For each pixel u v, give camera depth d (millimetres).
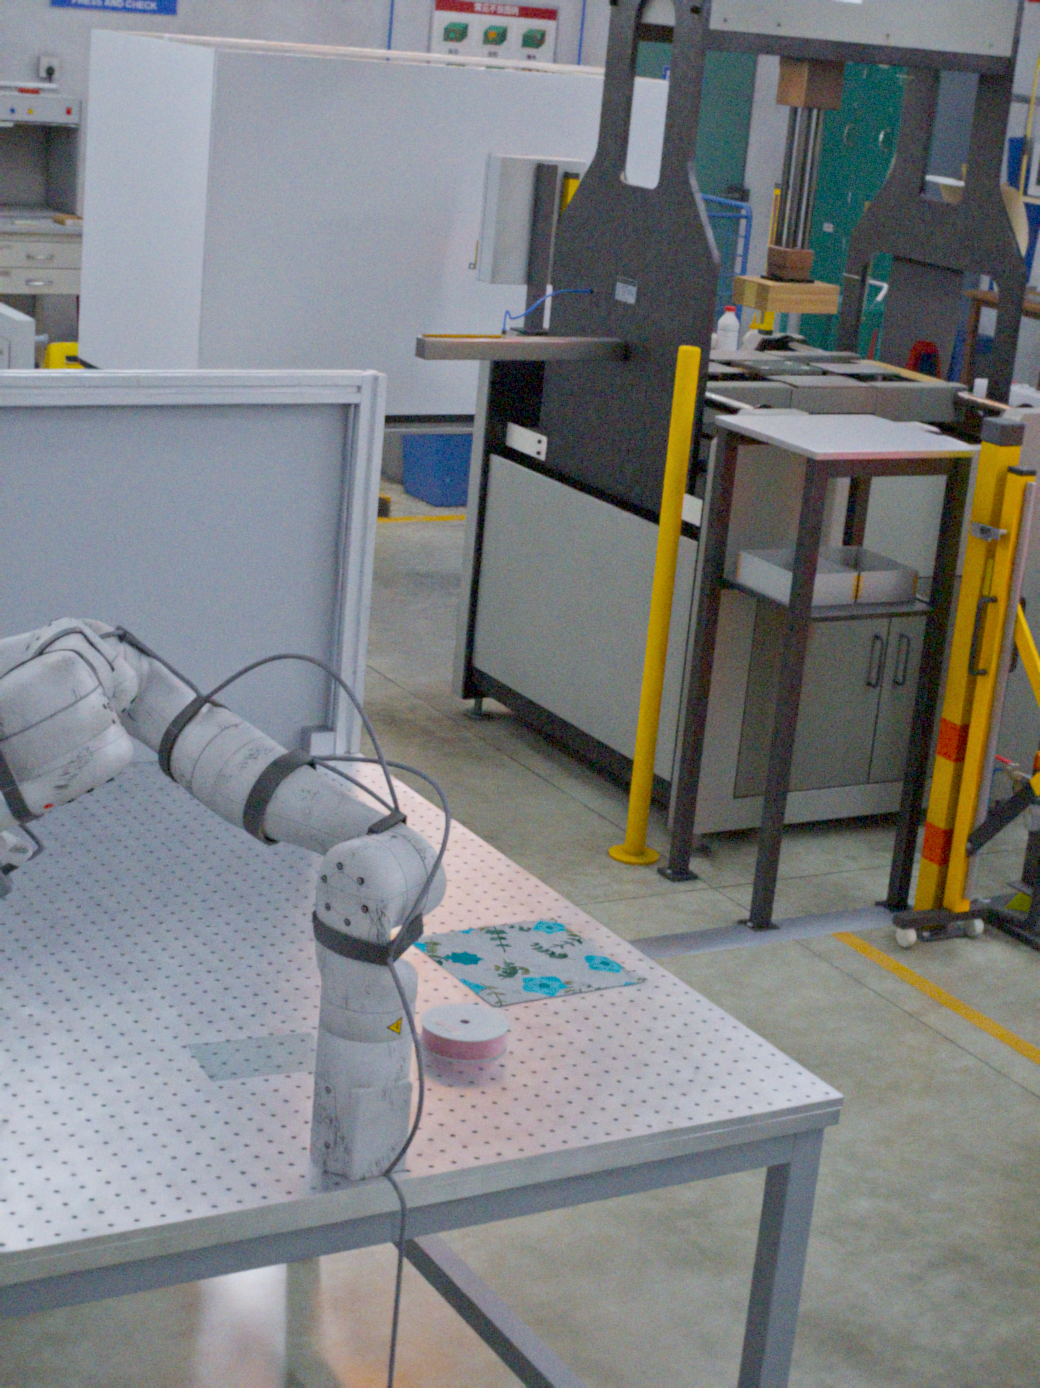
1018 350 12021
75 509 3226
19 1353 3377
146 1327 3473
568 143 6887
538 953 2843
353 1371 3413
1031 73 11800
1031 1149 4292
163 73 6601
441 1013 2592
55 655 1848
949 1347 3618
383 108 6568
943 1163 4209
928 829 5246
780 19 5495
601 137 5799
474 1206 2347
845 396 5846
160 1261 2181
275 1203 2213
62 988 2626
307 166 6507
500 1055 2562
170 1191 2215
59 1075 2423
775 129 12471
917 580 5216
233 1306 3550
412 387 6868
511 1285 3681
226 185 6407
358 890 2188
